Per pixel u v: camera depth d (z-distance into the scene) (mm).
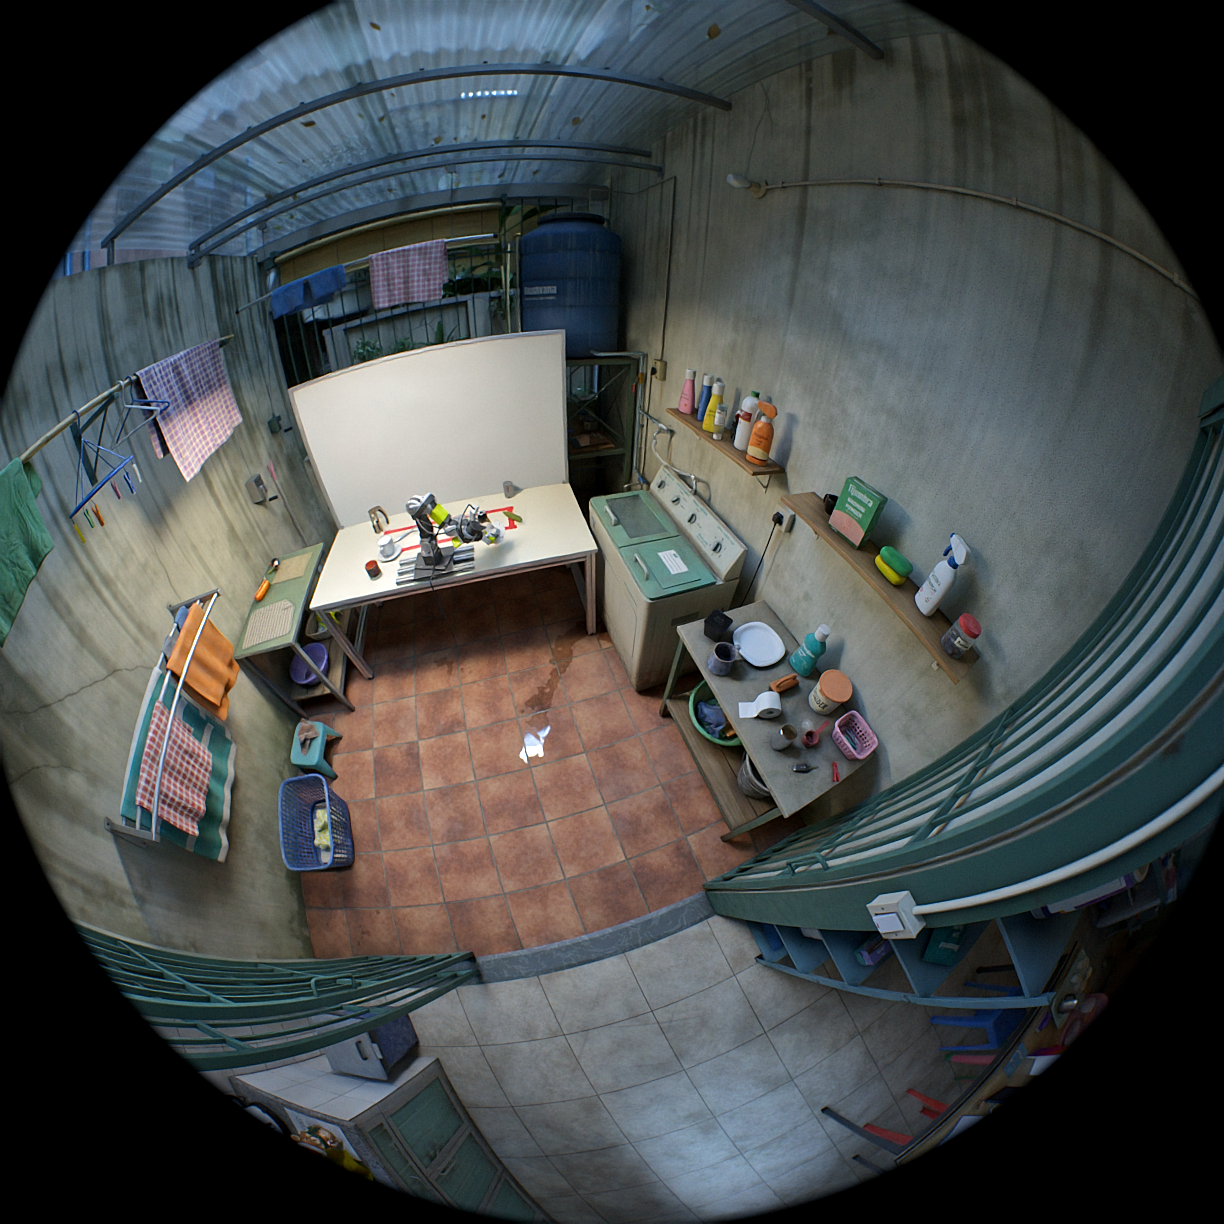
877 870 388
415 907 1091
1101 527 287
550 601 2535
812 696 1177
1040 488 428
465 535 1534
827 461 1070
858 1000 698
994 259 293
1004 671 578
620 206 1667
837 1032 584
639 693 2057
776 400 1205
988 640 627
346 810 1336
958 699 724
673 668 1623
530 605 2500
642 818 1546
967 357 501
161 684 571
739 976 941
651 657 1786
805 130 458
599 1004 860
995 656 606
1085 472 302
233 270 797
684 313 1543
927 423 685
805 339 970
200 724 736
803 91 322
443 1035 612
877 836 637
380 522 1975
